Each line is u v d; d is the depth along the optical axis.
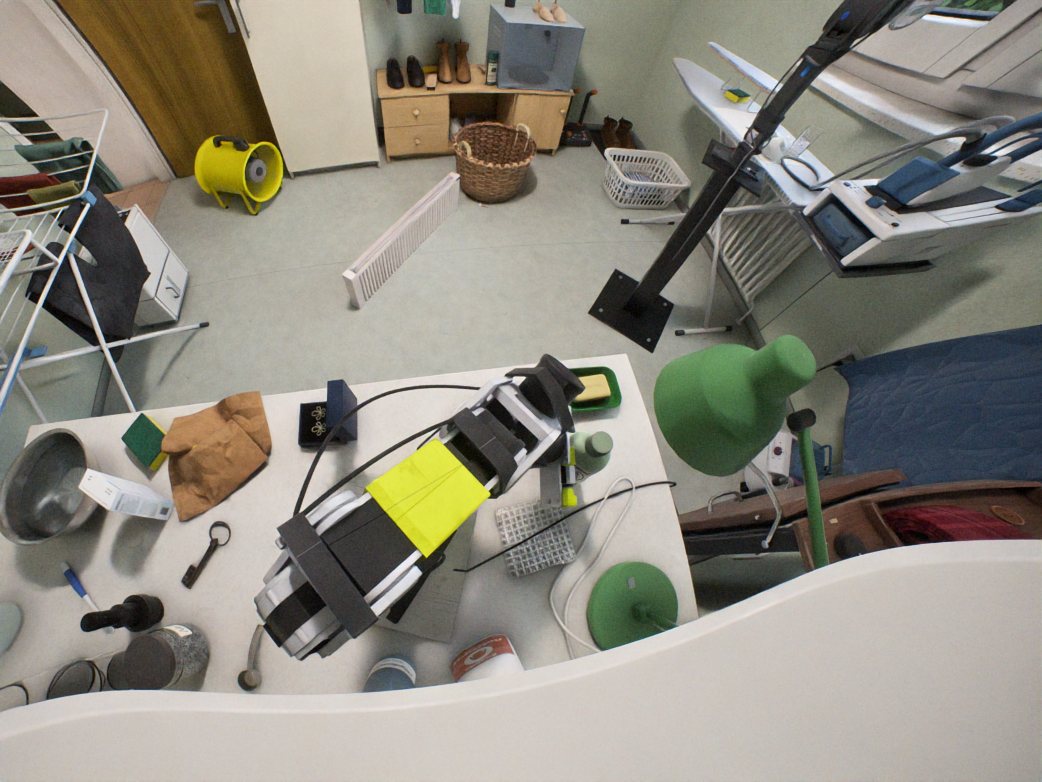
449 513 0.267
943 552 0.134
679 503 1.430
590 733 0.106
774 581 0.730
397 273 1.900
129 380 1.643
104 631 0.503
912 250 0.809
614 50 1.933
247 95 1.874
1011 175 0.851
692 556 1.338
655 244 2.034
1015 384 0.708
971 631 0.117
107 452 0.640
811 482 0.221
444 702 0.112
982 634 0.117
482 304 1.824
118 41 1.463
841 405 1.264
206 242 2.016
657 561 0.575
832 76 1.140
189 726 0.104
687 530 0.793
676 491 1.452
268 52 1.461
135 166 2.181
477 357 1.703
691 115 1.841
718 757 0.100
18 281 1.134
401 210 2.098
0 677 0.472
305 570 0.207
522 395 0.376
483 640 0.514
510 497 0.624
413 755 0.104
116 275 1.131
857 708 0.106
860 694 0.108
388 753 0.104
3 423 1.046
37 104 1.695
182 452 0.586
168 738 0.102
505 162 2.189
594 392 0.671
